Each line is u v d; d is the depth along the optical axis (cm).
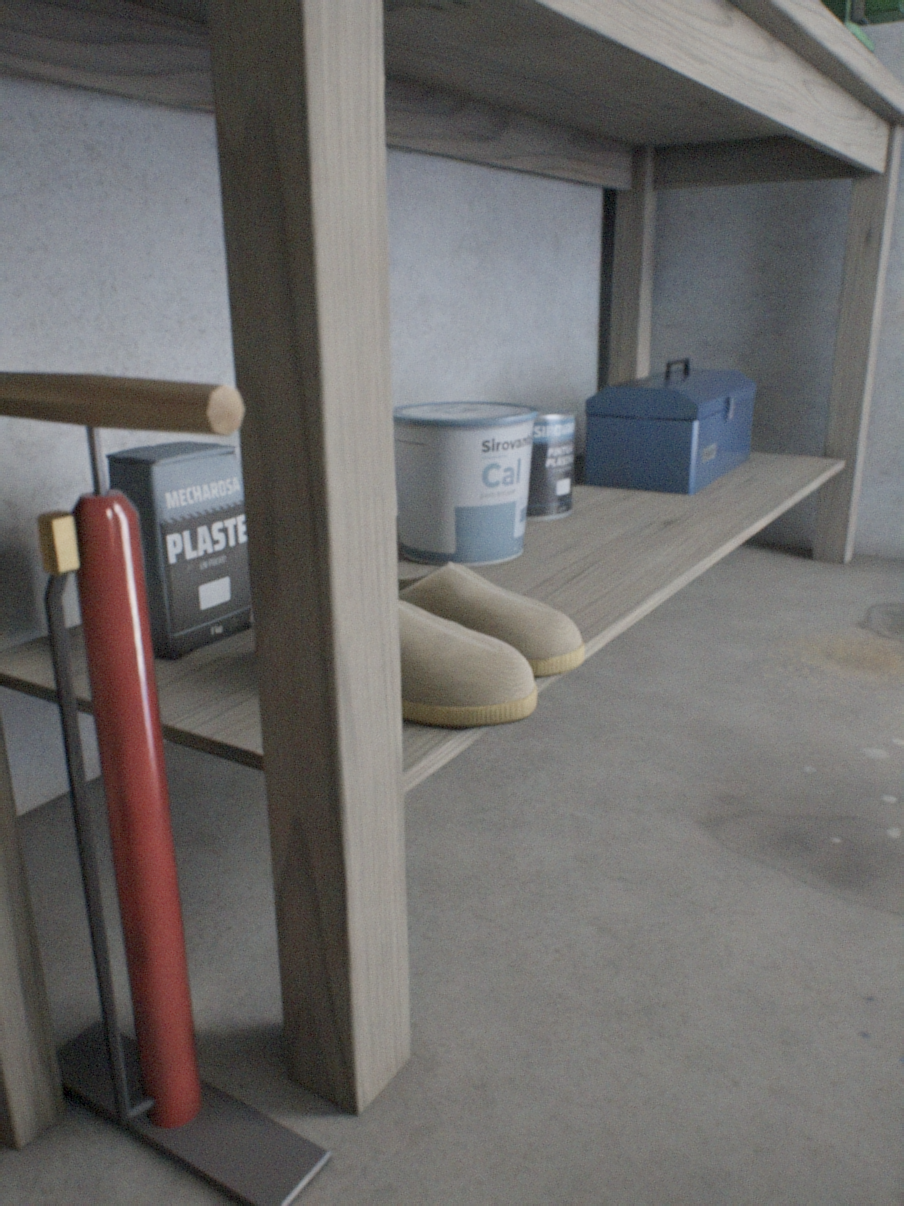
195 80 106.6
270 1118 68.5
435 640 81.3
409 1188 64.0
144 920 62.7
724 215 208.5
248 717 82.1
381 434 59.1
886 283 195.5
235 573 99.4
